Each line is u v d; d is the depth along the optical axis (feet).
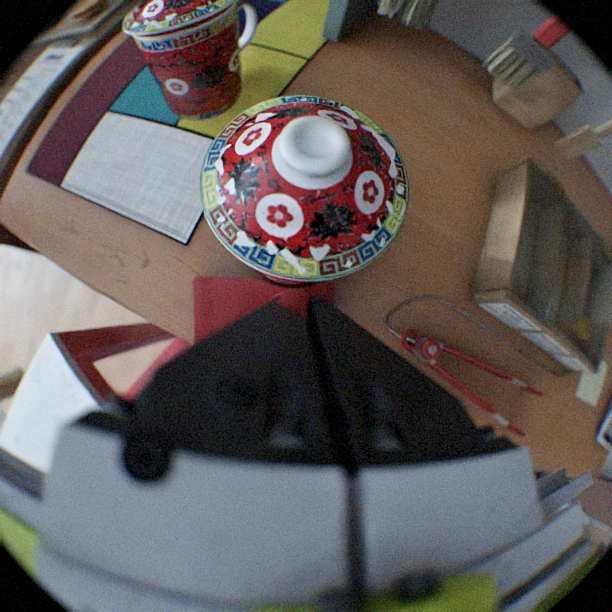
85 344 0.944
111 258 0.682
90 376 0.853
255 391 0.167
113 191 0.672
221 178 0.319
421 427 0.169
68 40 0.573
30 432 0.732
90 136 0.655
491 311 0.758
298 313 0.274
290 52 0.723
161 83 0.511
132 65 0.662
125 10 0.639
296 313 0.273
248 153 0.300
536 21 0.417
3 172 0.617
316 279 0.345
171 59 0.416
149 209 0.686
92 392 0.797
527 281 0.787
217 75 0.532
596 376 0.880
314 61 0.738
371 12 0.763
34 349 3.248
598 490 0.964
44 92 0.602
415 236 0.768
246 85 0.710
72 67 0.633
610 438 0.858
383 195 0.333
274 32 0.716
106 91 0.654
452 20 0.693
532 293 0.748
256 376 0.180
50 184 0.647
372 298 0.755
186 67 0.456
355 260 0.346
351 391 0.189
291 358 0.207
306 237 0.320
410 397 0.196
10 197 0.619
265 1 0.709
